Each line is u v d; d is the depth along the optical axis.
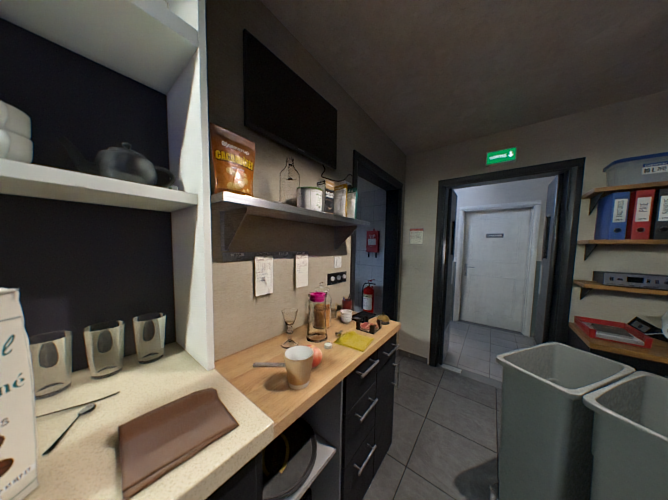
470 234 3.743
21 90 0.475
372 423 1.115
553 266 1.797
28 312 0.499
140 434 0.372
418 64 1.229
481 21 0.989
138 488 0.293
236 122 0.867
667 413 0.815
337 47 1.132
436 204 2.292
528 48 1.119
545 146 1.755
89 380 0.527
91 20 0.452
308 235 1.243
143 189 0.469
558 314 1.747
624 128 1.505
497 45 1.105
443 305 2.346
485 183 2.078
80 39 0.496
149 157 0.655
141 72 0.589
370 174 1.875
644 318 1.489
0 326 0.261
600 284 1.471
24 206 0.486
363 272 2.905
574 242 1.668
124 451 0.340
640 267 1.490
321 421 0.964
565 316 1.717
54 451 0.348
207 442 0.361
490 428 1.577
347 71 1.287
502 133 1.922
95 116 0.563
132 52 0.527
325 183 1.152
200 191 0.545
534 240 3.140
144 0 0.431
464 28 1.022
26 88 0.480
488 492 1.164
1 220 0.465
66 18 0.449
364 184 2.832
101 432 0.384
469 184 2.121
